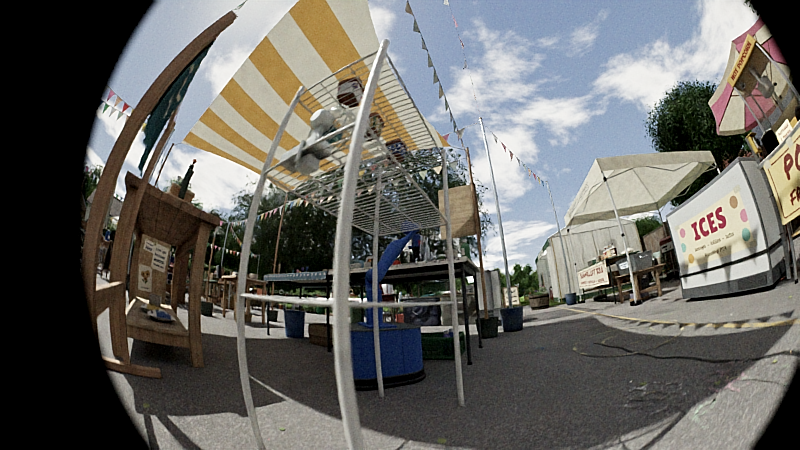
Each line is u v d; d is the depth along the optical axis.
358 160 0.332
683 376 0.340
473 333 2.597
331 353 1.458
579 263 5.912
